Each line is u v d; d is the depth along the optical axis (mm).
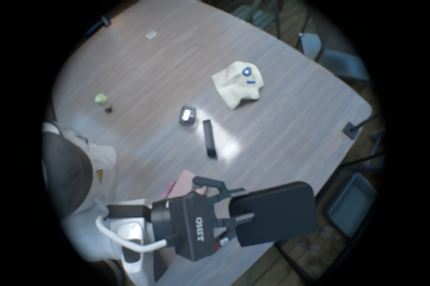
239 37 796
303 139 602
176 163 632
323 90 653
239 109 670
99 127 732
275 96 669
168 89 744
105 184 206
